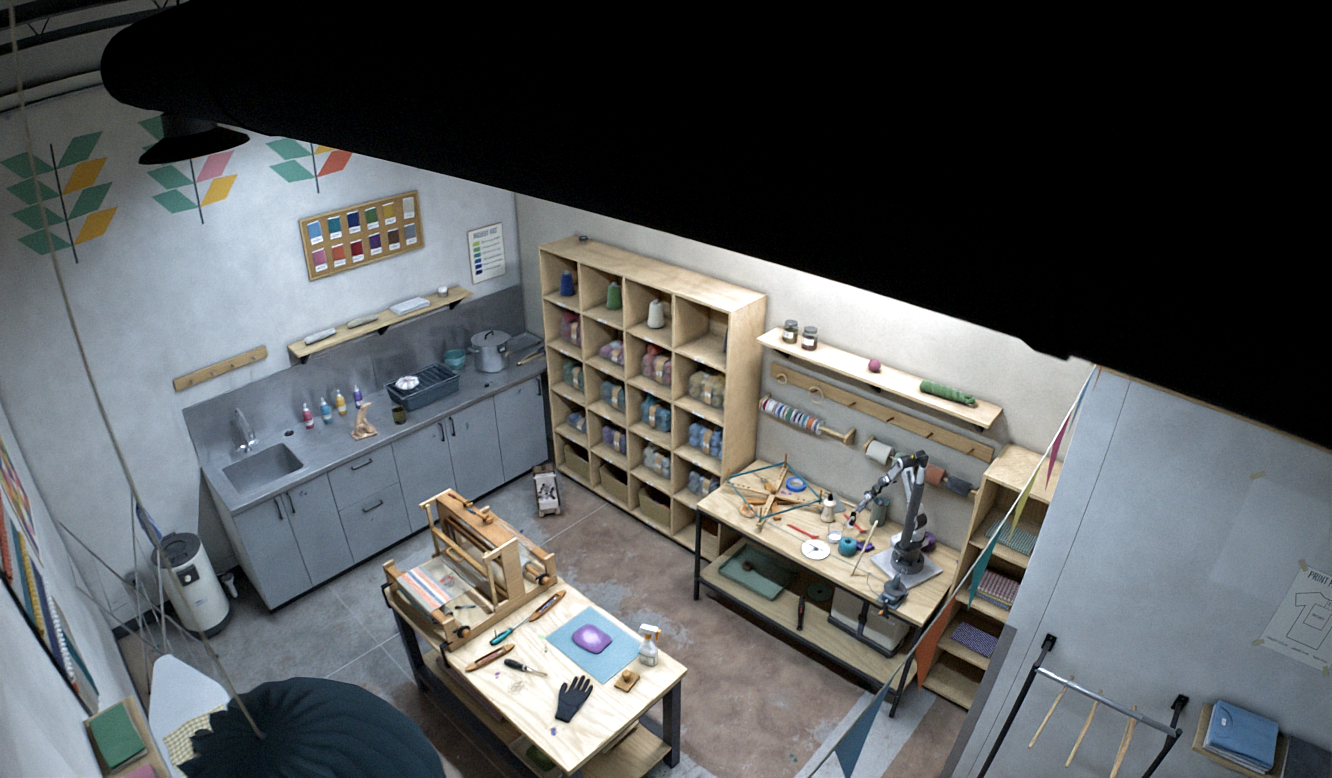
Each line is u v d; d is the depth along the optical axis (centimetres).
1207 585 195.6
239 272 376.9
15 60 24.5
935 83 29.9
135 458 355.5
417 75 56.0
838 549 367.9
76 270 301.7
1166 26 23.4
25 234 273.9
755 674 387.9
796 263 45.0
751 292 397.0
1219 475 184.2
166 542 367.9
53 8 116.5
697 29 37.3
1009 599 329.0
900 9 30.0
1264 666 187.4
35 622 165.0
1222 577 191.4
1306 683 177.5
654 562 467.6
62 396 312.1
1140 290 28.2
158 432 363.5
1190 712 210.5
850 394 378.8
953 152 30.6
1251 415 30.9
